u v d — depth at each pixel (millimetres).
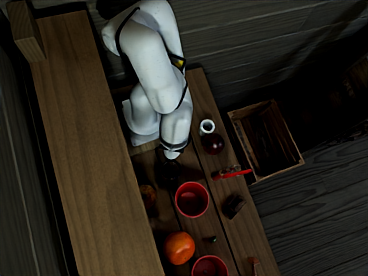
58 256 593
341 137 1801
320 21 1253
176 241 908
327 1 1131
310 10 1145
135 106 838
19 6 605
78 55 679
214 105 1149
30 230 487
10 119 546
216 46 1170
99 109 650
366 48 1318
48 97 644
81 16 707
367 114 1411
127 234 588
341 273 1889
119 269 569
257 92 1853
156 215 1013
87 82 664
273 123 1981
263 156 1959
